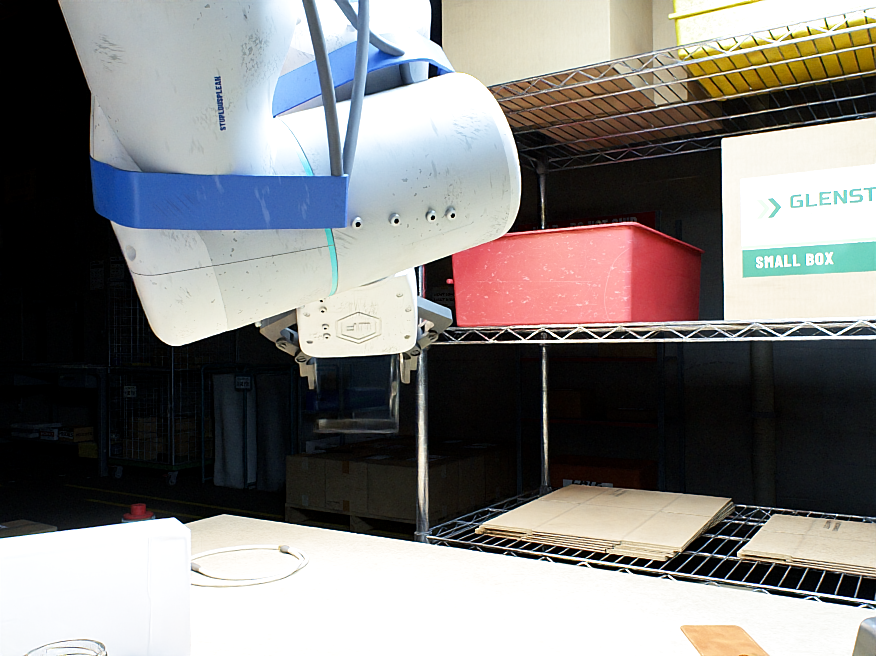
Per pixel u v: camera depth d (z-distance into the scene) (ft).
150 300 1.201
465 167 1.347
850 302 4.004
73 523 15.600
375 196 1.290
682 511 5.161
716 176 14.753
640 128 5.669
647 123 5.541
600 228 4.425
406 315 2.118
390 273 1.428
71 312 24.528
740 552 4.348
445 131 1.338
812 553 4.211
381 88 1.482
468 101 1.373
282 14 1.154
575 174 16.280
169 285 1.189
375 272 1.385
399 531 14.620
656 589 3.454
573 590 3.453
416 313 2.146
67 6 1.094
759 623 3.025
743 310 4.266
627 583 3.545
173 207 1.162
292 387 17.988
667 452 15.222
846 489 13.554
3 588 2.443
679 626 3.003
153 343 23.547
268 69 1.166
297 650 2.810
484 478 14.991
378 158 1.293
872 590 10.874
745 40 4.070
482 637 2.914
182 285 1.198
